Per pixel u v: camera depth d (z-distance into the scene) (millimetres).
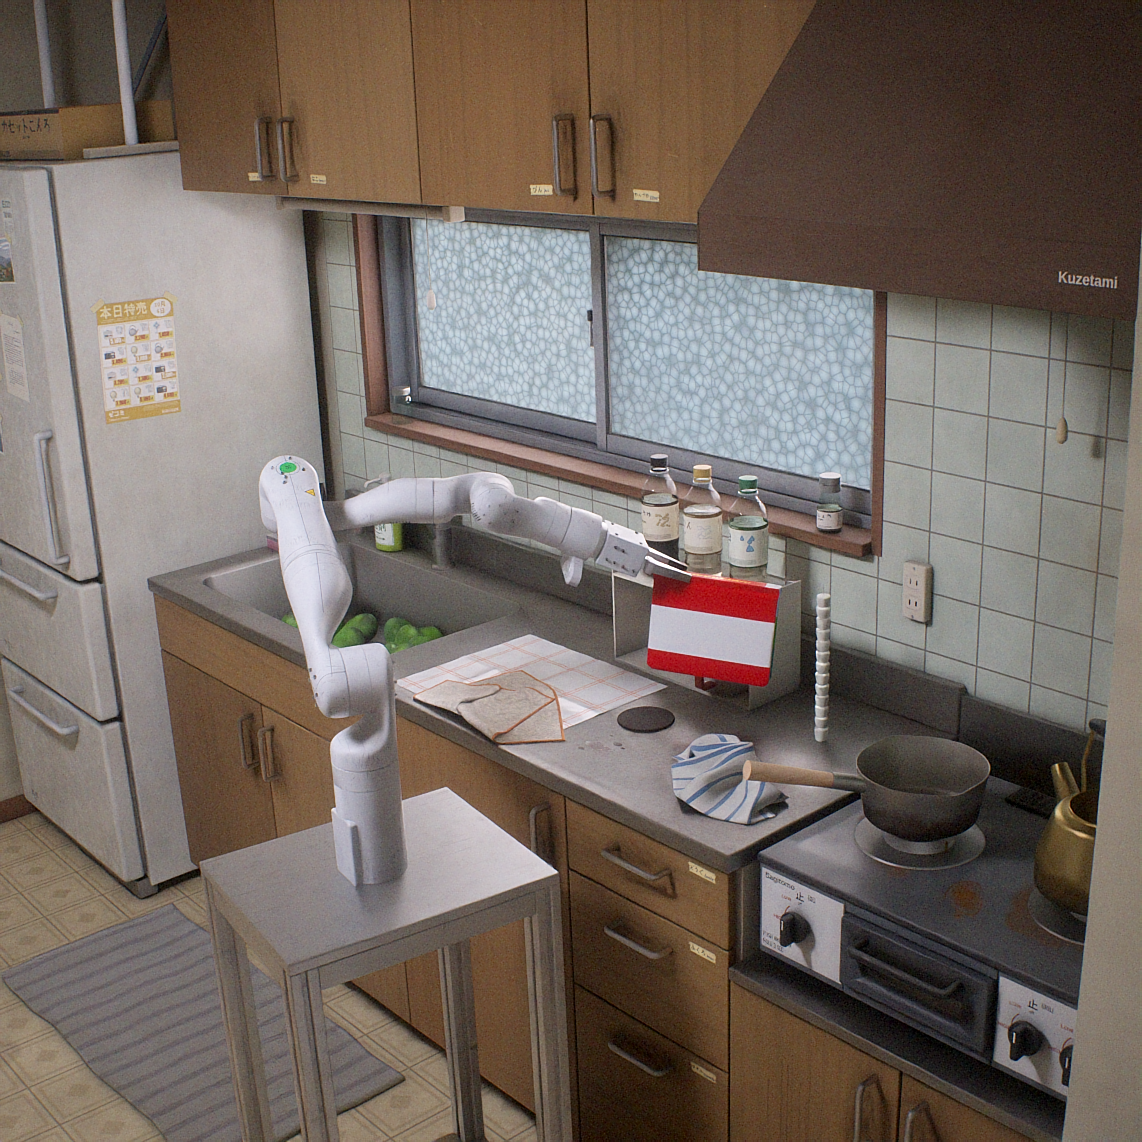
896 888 2013
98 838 3630
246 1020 2252
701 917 2206
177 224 3299
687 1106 2343
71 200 3127
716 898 2171
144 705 3500
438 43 2468
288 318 3537
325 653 2038
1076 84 1547
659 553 2495
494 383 3348
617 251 2907
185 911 3562
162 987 3247
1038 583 2282
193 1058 3003
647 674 2746
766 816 2217
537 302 3173
